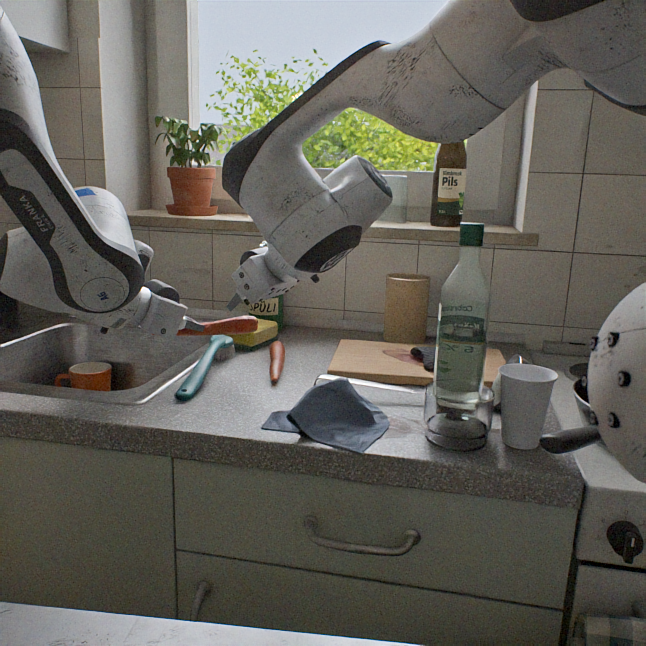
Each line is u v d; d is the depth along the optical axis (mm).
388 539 750
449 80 538
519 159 1353
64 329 1268
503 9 500
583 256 1186
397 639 780
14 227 1425
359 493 744
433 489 711
